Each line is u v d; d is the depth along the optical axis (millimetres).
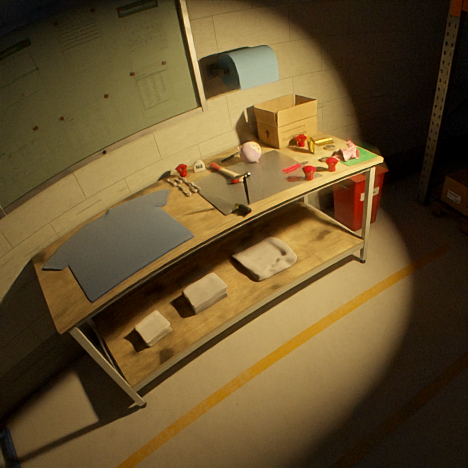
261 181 1702
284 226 2487
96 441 2031
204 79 1434
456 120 2924
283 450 2004
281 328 2355
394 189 3088
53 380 2230
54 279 1447
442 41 1986
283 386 2172
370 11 1519
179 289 2234
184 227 1541
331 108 2092
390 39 1788
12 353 1846
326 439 2029
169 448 2012
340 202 2620
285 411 2103
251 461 1979
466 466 1953
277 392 2155
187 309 2155
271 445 2017
